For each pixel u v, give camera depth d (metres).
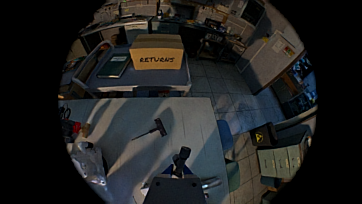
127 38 1.146
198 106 0.426
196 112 0.408
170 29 1.184
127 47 0.503
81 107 0.273
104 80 0.338
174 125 0.356
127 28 0.989
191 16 1.370
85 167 0.110
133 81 0.372
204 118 0.401
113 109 0.324
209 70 1.806
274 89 2.131
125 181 0.204
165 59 0.394
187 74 0.463
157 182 0.083
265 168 0.803
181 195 0.067
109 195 0.149
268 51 1.217
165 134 0.317
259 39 1.341
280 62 1.025
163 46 0.345
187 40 1.963
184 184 0.086
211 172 0.287
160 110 0.375
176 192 0.072
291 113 1.557
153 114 0.359
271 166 0.723
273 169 0.677
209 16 1.422
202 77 1.638
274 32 0.935
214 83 1.629
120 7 0.885
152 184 0.080
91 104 0.300
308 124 0.576
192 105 0.422
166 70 0.449
